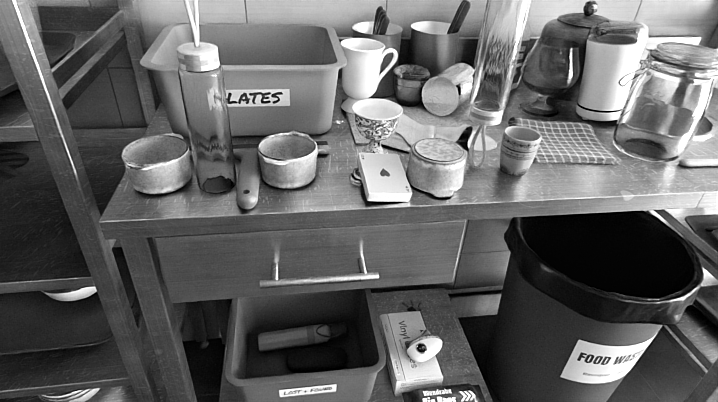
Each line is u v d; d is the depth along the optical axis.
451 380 1.210
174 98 0.741
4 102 0.643
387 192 0.643
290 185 0.667
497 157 0.781
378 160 0.692
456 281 1.530
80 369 0.892
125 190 0.655
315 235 0.662
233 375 1.041
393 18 1.025
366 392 1.112
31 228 0.828
